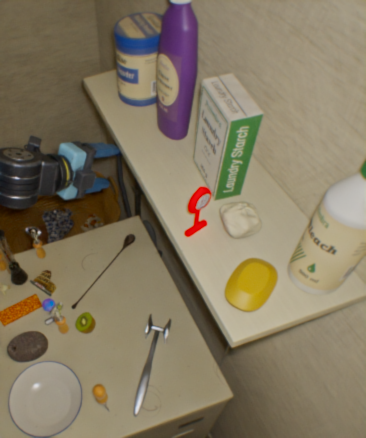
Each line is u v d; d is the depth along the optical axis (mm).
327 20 457
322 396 713
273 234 583
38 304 1087
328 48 467
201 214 620
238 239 585
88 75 1486
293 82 539
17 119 1536
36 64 1394
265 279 509
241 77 650
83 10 1305
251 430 1125
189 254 580
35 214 1770
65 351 1015
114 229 1226
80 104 1569
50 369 961
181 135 709
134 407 904
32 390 957
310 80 509
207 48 722
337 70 464
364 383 591
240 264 537
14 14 1252
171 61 607
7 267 1155
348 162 491
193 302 1274
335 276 478
